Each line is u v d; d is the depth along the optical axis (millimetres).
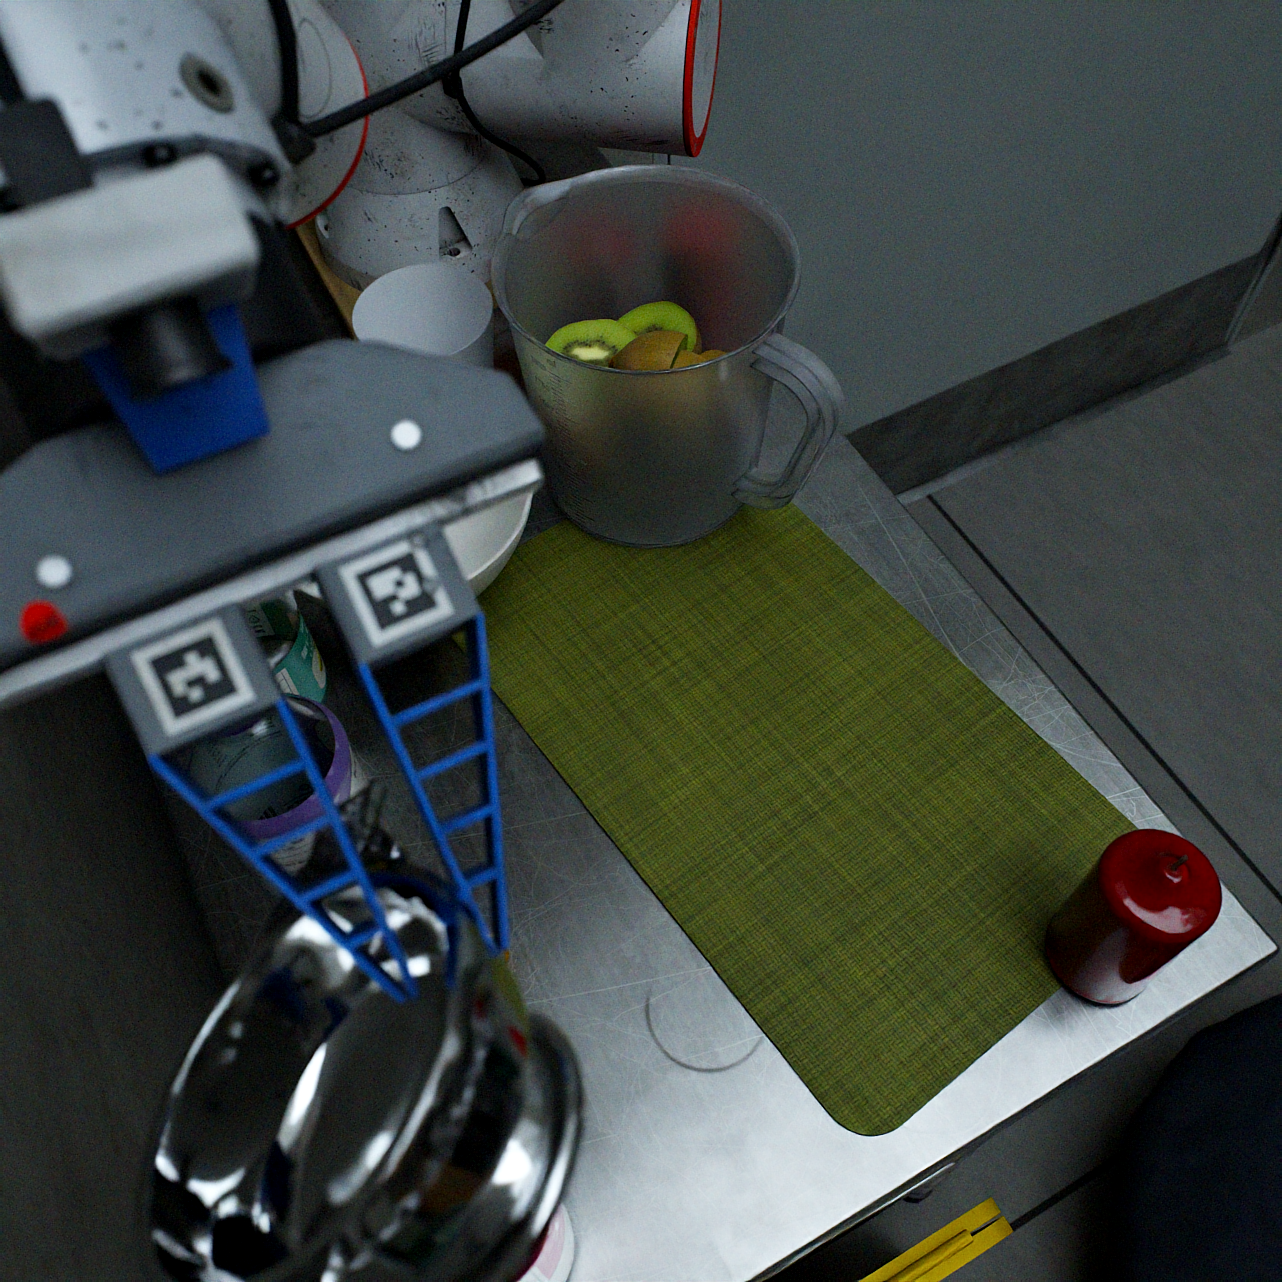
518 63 674
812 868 608
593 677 671
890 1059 557
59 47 217
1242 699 1570
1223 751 1530
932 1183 1163
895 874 605
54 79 216
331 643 691
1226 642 1618
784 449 762
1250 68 1400
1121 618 1642
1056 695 662
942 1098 549
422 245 790
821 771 637
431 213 778
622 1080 557
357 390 243
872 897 599
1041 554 1703
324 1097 274
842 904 597
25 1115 303
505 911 250
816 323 1364
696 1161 537
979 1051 558
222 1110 263
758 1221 524
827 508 736
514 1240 233
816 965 581
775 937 589
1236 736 1541
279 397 240
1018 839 614
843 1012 569
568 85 678
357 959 242
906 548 718
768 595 699
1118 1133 1289
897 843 614
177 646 236
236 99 240
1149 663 1603
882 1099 547
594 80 671
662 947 590
